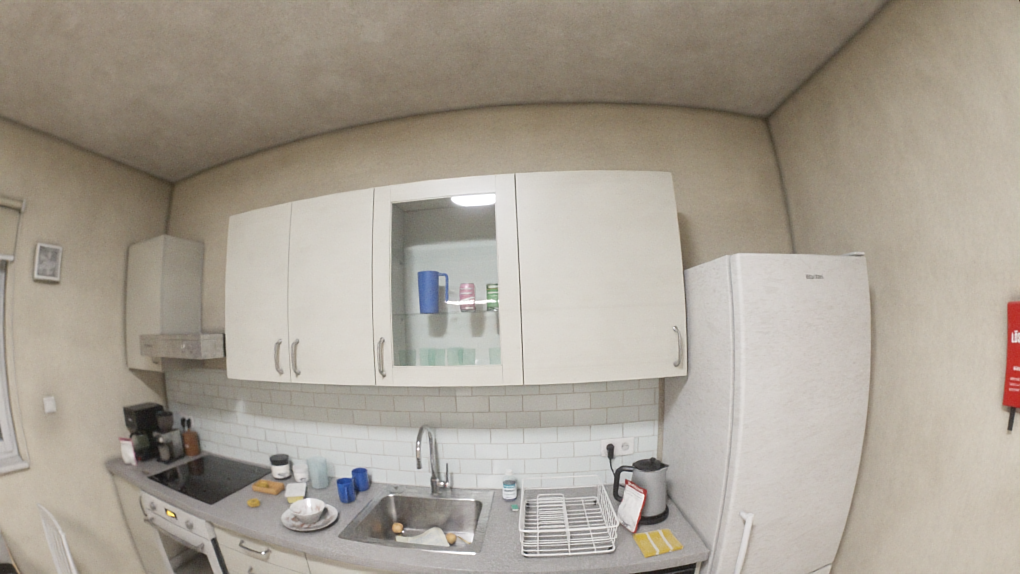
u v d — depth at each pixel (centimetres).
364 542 107.8
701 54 113.4
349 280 132.8
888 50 55.5
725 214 153.5
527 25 107.5
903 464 69.6
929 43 34.2
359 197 133.8
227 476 143.3
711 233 154.0
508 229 128.4
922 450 61.4
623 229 125.1
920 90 48.5
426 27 105.5
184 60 84.7
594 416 155.1
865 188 92.4
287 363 134.2
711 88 136.2
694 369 118.3
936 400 58.9
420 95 150.2
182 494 113.4
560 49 121.2
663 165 156.9
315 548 100.0
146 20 55.2
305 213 135.7
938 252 59.0
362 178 168.9
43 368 80.8
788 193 147.2
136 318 145.4
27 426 62.2
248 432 169.6
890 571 56.9
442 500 146.9
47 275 85.0
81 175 102.2
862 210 96.5
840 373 82.1
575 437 155.4
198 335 123.0
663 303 123.0
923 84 45.9
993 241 32.9
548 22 105.7
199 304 175.1
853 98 84.9
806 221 135.9
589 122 160.5
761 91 129.2
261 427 168.8
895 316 82.9
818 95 105.9
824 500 80.5
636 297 123.9
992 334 35.2
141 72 77.6
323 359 132.8
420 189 131.7
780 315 85.1
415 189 131.9
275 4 77.3
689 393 122.2
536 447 156.7
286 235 136.2
